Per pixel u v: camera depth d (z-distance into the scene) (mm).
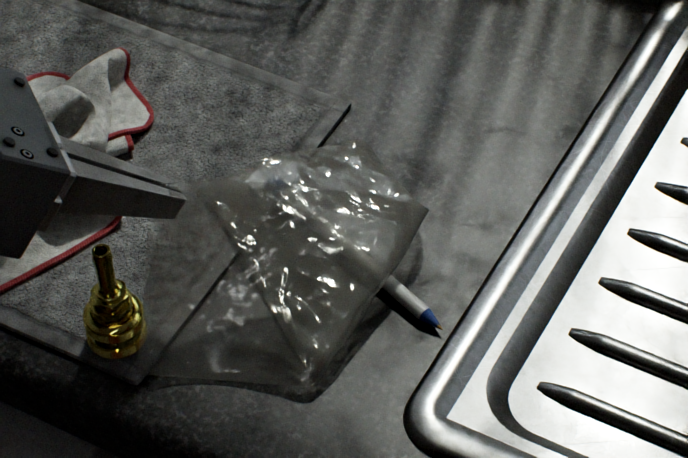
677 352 983
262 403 958
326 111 1096
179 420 952
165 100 1105
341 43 1141
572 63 1124
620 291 1009
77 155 913
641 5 1157
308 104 1100
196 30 1153
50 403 977
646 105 1095
